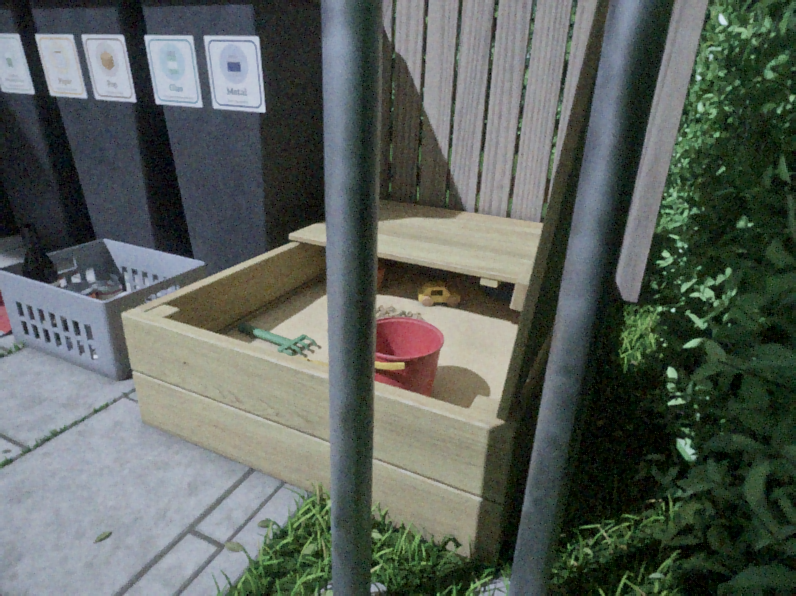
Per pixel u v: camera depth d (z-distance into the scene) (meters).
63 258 1.407
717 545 0.456
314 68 1.456
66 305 1.171
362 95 0.404
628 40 0.406
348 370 0.500
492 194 1.657
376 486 0.815
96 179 1.686
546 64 1.463
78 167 1.703
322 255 1.497
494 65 1.524
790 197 0.229
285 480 0.910
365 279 0.468
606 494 0.872
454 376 1.049
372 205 0.446
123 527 0.814
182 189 1.532
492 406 0.732
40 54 1.574
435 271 1.526
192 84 1.366
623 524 0.839
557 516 0.598
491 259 1.256
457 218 1.611
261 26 1.232
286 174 1.460
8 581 0.723
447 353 1.127
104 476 0.913
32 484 0.889
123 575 0.737
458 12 1.522
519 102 1.528
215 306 1.139
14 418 1.052
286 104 1.385
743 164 0.545
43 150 1.749
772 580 0.305
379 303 1.371
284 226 1.512
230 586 0.724
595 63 0.490
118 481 0.903
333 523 0.590
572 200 0.625
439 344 0.932
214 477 0.920
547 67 1.464
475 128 1.610
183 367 0.928
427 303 1.355
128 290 1.668
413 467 0.767
